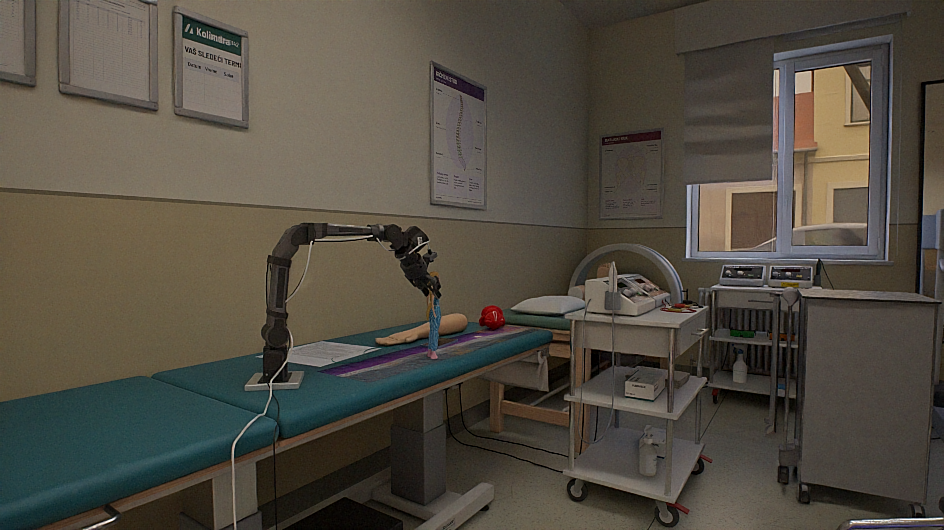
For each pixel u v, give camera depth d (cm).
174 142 160.2
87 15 138.5
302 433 119.4
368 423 235.0
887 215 342.5
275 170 191.1
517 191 346.8
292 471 200.6
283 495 197.1
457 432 292.4
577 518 199.7
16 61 126.0
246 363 163.8
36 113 130.4
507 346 196.3
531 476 236.7
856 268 345.4
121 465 87.3
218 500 127.0
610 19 427.1
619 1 394.7
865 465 197.9
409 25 251.3
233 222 177.6
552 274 396.5
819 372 205.1
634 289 211.4
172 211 160.3
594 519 198.8
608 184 442.6
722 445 271.6
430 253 166.6
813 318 205.6
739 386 335.6
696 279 405.2
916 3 320.8
